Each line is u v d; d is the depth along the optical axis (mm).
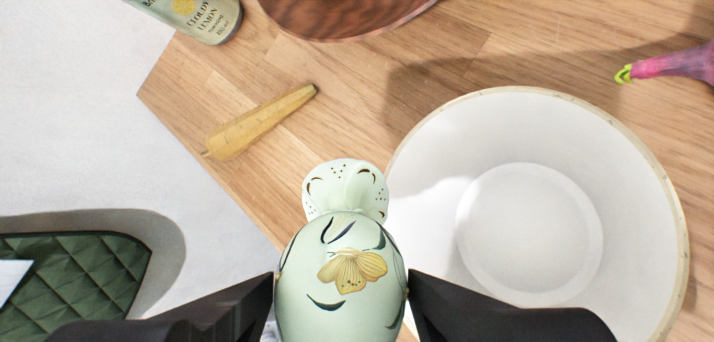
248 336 127
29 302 533
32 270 524
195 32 460
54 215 565
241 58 473
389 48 379
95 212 599
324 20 358
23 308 531
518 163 288
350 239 141
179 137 488
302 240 146
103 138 556
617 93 282
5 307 520
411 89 357
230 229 792
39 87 486
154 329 80
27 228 552
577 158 255
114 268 593
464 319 103
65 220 577
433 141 276
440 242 287
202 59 505
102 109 538
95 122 540
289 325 128
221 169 442
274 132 421
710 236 243
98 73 516
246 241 839
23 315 535
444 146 281
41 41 468
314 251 138
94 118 537
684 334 239
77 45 489
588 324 86
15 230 544
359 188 196
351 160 201
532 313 87
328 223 148
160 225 681
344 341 121
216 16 456
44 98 494
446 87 341
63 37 478
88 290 573
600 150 236
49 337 79
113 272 593
